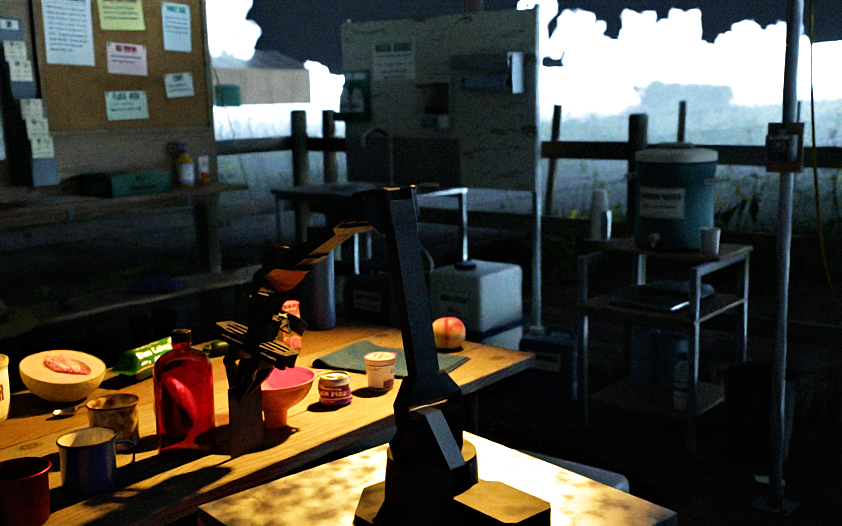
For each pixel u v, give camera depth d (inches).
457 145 179.09
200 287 169.23
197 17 176.07
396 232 49.80
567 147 174.97
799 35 110.85
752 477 128.44
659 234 141.92
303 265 57.48
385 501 50.38
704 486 126.96
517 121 169.93
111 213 166.23
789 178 113.45
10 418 71.31
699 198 140.63
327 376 72.23
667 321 134.61
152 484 58.24
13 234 169.02
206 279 176.54
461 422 51.27
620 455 137.67
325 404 71.56
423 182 185.61
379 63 188.56
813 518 117.71
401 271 49.76
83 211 162.14
